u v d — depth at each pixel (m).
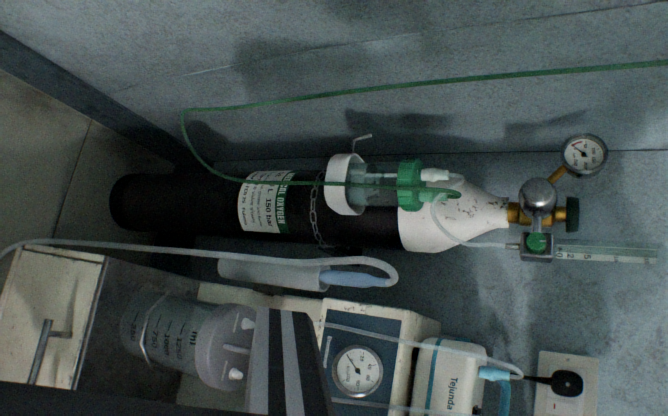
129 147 1.048
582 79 0.536
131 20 0.580
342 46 0.572
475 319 0.719
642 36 0.442
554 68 0.528
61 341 0.582
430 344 0.540
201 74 0.702
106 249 0.998
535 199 0.536
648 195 0.650
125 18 0.577
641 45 0.455
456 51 0.538
